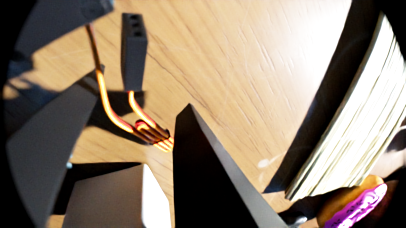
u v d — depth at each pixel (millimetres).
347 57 92
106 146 88
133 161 98
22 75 60
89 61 65
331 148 123
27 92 64
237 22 70
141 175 91
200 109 89
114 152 92
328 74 96
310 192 156
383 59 88
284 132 114
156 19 62
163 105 83
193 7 63
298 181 139
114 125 83
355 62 95
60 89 67
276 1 68
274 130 111
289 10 71
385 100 112
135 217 74
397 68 95
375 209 233
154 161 102
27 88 63
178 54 71
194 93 83
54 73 63
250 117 100
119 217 74
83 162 91
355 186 184
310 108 107
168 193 122
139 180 89
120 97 76
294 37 79
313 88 99
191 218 59
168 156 102
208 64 77
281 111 103
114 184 89
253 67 83
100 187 88
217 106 90
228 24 69
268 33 75
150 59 70
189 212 60
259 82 88
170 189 120
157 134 69
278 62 84
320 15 75
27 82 62
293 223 184
